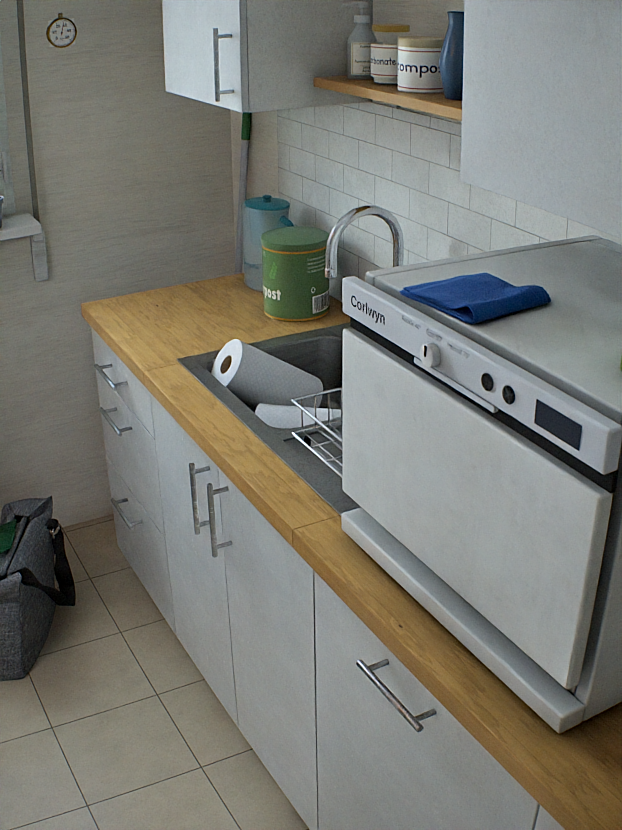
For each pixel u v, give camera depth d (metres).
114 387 2.374
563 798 1.064
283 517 1.630
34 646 2.577
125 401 2.464
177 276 3.086
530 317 1.231
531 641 1.157
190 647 2.463
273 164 2.759
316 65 2.108
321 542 1.563
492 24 1.277
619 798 1.057
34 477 3.114
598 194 1.186
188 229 3.038
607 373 1.073
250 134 2.850
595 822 1.027
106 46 2.663
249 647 2.022
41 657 2.630
